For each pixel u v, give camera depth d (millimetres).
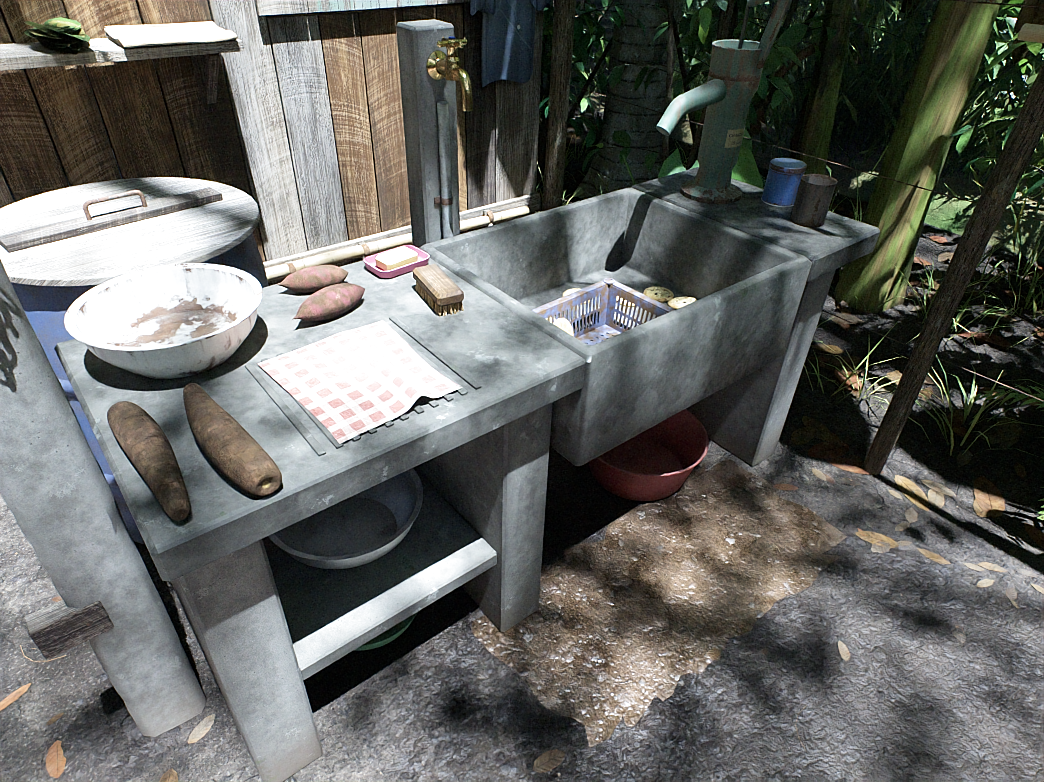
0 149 1791
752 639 1661
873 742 1470
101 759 1398
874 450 2109
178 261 1411
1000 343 2569
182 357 1074
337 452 999
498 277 1757
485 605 1669
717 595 1760
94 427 1038
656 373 1393
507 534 1448
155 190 1726
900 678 1592
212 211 1629
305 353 1197
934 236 3175
